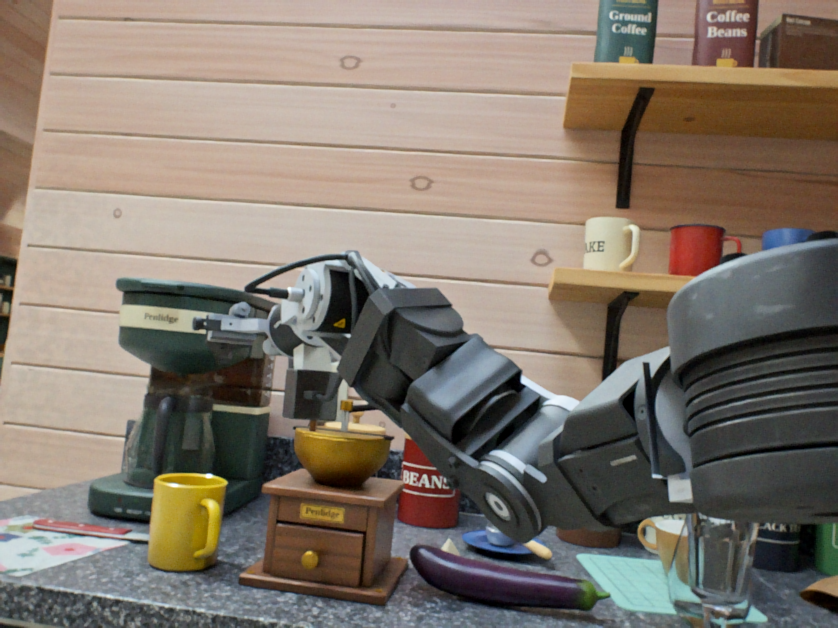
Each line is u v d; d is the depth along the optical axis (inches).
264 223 53.89
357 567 29.79
